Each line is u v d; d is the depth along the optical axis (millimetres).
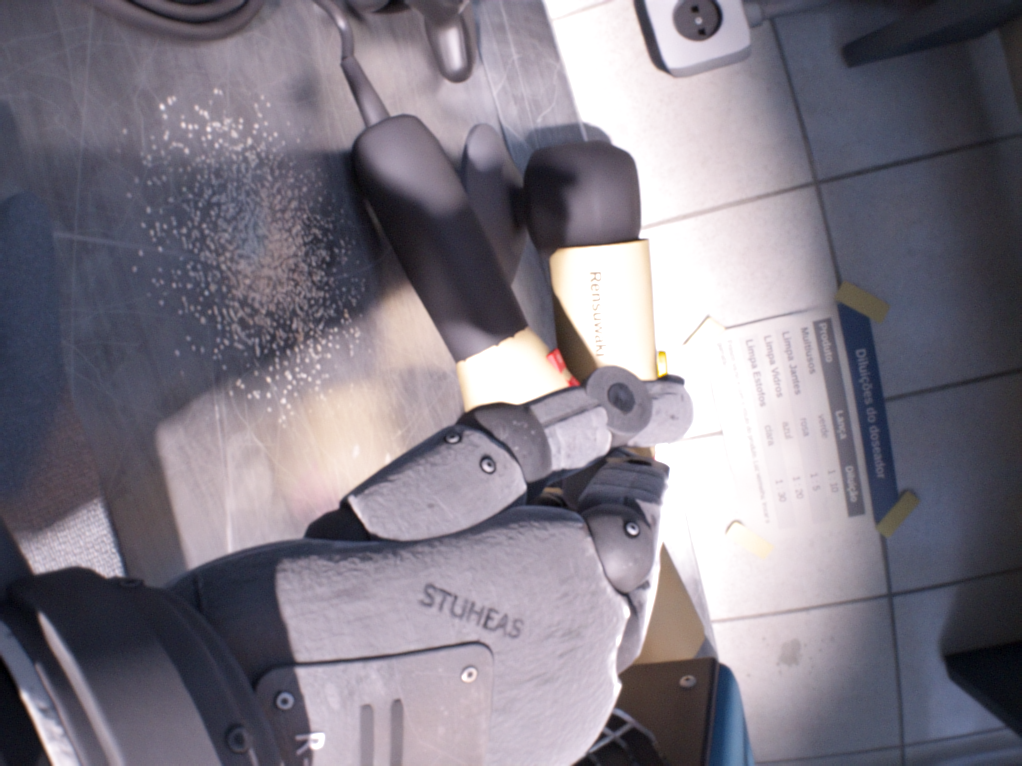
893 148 565
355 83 371
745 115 596
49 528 174
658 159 628
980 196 552
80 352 205
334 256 350
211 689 89
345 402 334
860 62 529
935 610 653
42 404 180
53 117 207
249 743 87
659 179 632
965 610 643
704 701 241
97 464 203
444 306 372
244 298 282
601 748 233
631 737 234
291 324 308
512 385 369
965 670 623
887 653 679
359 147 366
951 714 674
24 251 182
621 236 490
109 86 231
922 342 598
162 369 235
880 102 559
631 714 247
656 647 380
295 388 301
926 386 606
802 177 595
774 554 689
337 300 345
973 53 523
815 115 578
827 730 721
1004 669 600
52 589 89
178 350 244
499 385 370
